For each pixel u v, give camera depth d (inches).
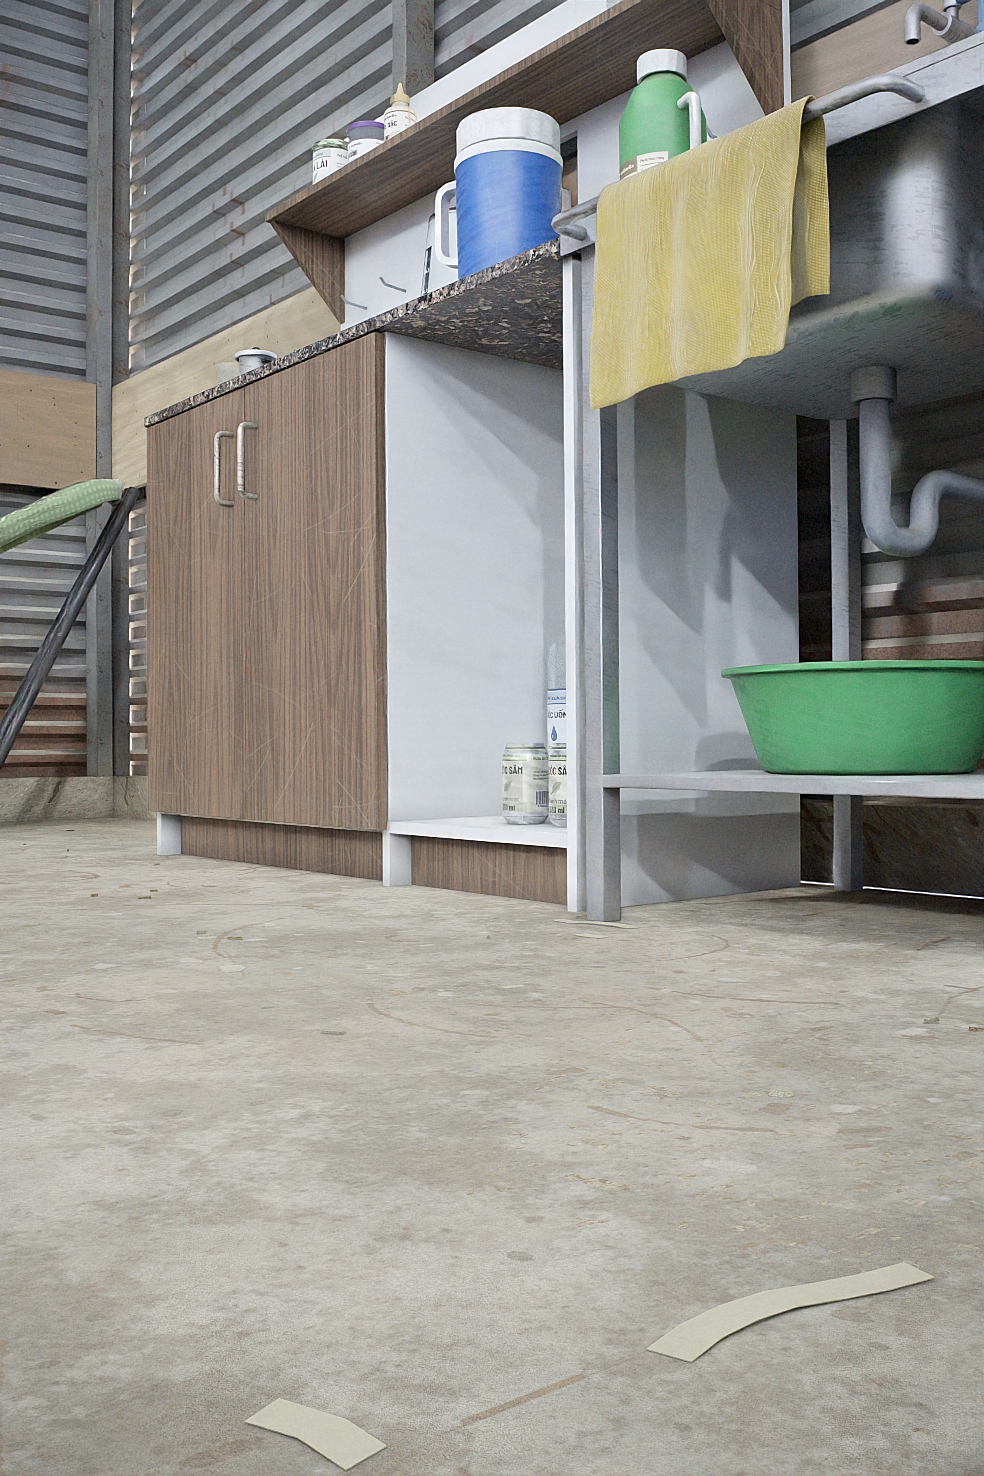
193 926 63.42
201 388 141.13
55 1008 43.76
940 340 57.93
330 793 83.96
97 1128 30.02
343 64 126.55
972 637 76.51
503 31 108.26
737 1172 26.72
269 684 89.67
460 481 83.94
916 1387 17.62
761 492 76.89
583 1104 31.90
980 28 69.46
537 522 87.84
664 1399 17.42
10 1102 32.20
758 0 77.21
